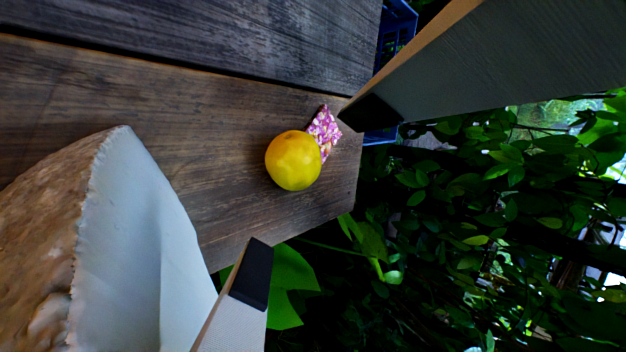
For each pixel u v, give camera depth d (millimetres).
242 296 53
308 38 232
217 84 179
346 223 789
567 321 873
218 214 211
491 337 694
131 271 57
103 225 58
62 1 114
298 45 225
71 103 125
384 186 1466
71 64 122
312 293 936
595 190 776
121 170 91
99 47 133
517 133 11645
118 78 136
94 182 66
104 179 72
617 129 1068
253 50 193
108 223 60
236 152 207
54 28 115
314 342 2272
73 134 129
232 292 52
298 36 222
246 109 203
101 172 73
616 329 785
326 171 316
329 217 356
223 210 214
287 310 525
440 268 1223
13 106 112
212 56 171
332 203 351
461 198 1952
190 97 167
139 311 51
